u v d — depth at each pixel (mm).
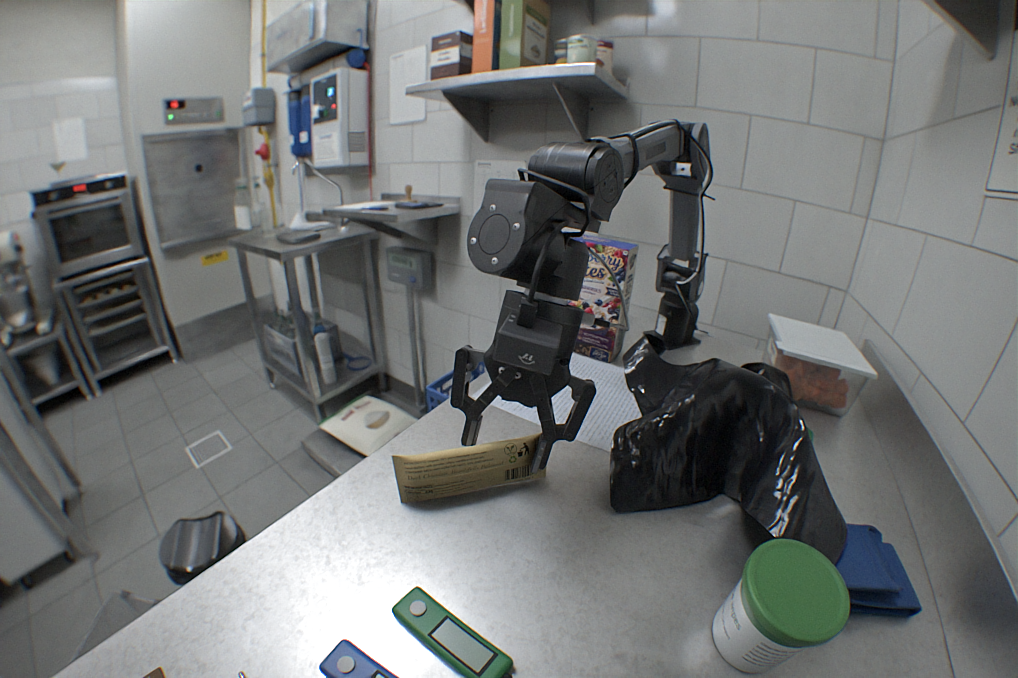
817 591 177
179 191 1780
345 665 189
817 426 466
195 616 203
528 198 250
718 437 360
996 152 236
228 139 1943
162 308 2124
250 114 1731
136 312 1952
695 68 783
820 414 493
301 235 1519
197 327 2103
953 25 231
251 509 1201
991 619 126
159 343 2019
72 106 1349
